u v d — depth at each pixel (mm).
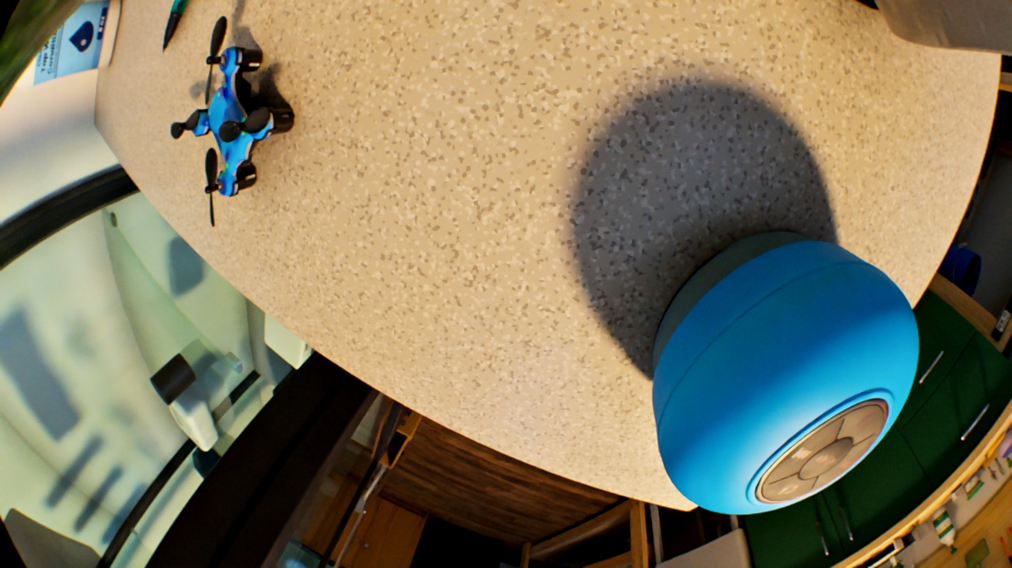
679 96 69
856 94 54
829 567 419
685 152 75
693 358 65
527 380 115
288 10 66
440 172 87
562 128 77
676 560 1011
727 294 66
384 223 96
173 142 92
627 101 72
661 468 131
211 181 74
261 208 101
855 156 62
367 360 125
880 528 346
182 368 178
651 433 120
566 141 79
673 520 1553
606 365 107
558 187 84
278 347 421
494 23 67
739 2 53
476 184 87
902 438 442
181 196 106
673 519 1548
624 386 110
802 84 58
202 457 287
